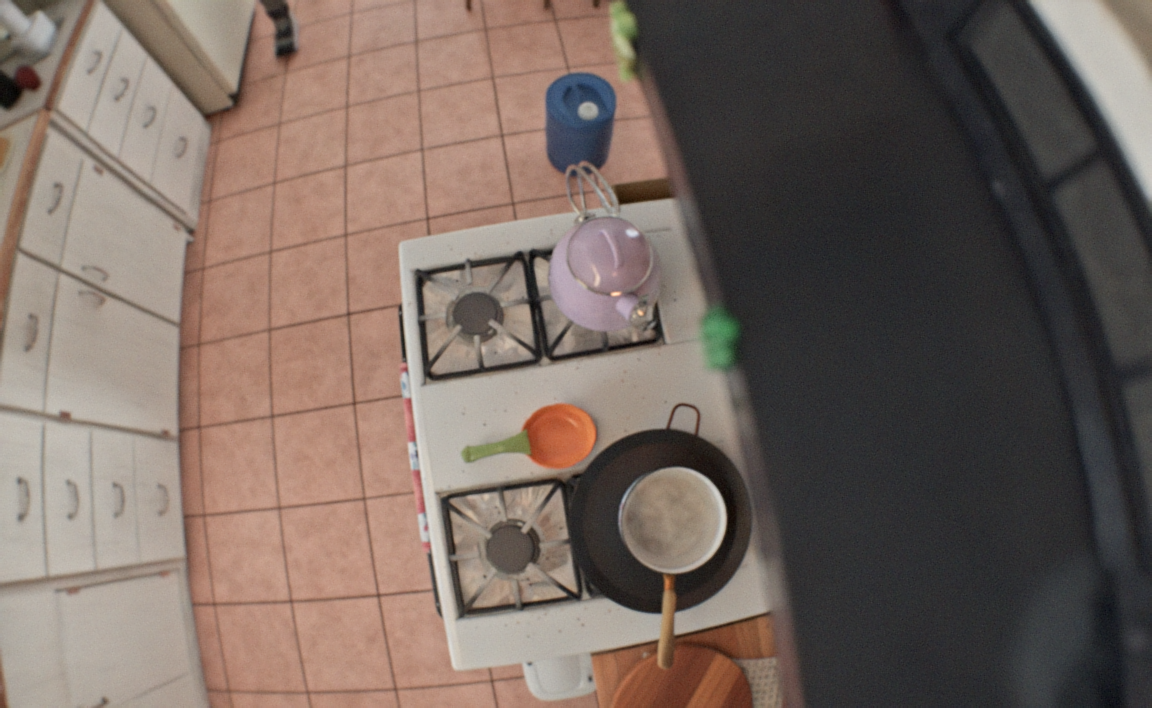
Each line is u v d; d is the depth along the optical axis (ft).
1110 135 0.450
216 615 5.090
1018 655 0.532
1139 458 0.482
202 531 5.345
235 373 5.852
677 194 0.935
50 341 3.595
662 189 6.168
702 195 0.849
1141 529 0.456
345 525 5.403
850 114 0.770
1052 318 0.592
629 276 2.377
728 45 0.877
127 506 4.247
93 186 4.265
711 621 2.446
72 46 3.797
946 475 0.631
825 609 0.663
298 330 5.990
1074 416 0.563
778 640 0.730
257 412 5.728
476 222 6.337
